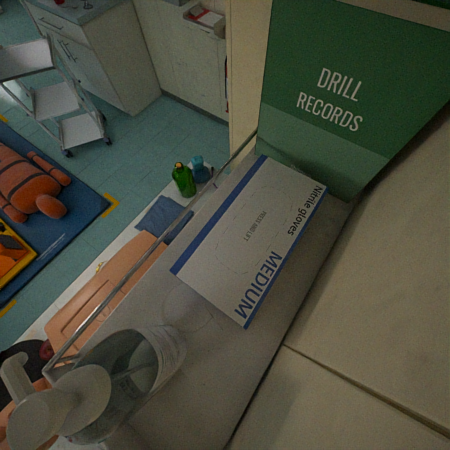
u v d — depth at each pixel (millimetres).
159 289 325
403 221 177
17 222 1810
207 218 373
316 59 238
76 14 1609
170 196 1025
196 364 284
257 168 338
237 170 414
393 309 123
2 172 1871
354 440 96
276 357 284
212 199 388
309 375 170
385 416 89
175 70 2148
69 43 1911
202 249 285
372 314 140
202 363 285
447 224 124
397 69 204
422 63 191
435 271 111
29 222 1870
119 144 2264
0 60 1584
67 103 1856
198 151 2202
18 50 1634
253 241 288
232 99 731
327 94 259
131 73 2141
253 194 319
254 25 514
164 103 2514
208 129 2327
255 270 272
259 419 212
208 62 1839
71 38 1829
